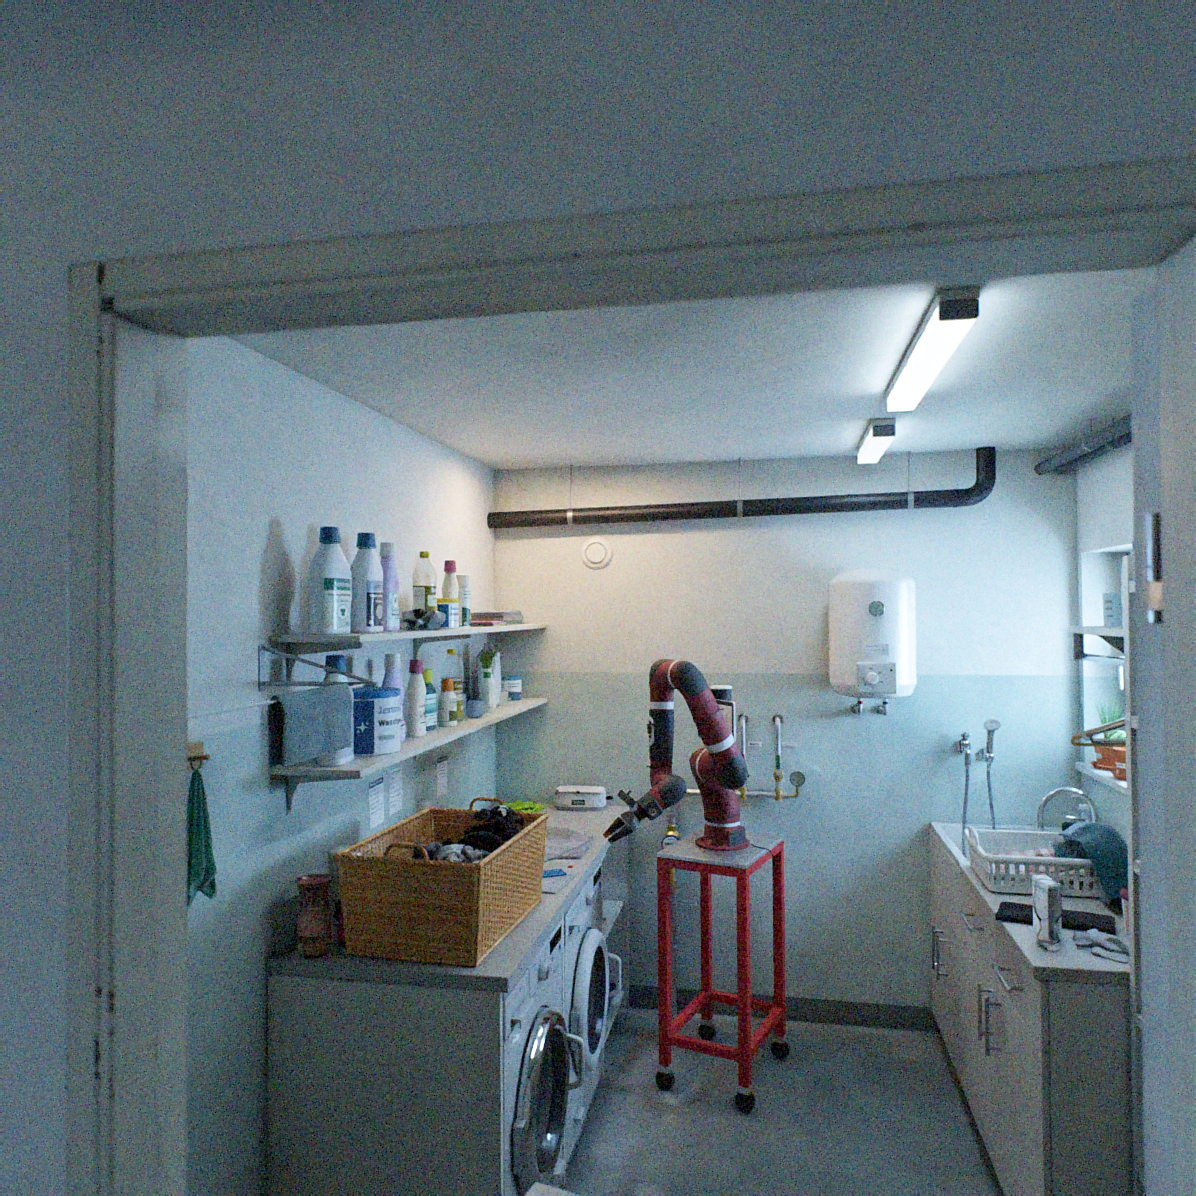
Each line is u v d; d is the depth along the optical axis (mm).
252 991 2191
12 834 754
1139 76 591
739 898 3146
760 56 641
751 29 642
